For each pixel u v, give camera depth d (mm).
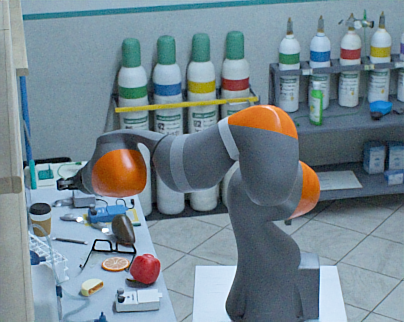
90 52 5032
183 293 4563
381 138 5508
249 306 2784
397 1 5224
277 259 2742
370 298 4497
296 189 2574
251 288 2776
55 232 3153
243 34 5141
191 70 5019
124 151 2462
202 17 5068
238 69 5028
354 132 5464
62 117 5134
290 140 2292
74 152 5217
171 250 4930
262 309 2771
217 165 2357
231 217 2742
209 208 5286
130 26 5019
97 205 3322
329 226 5132
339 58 5237
